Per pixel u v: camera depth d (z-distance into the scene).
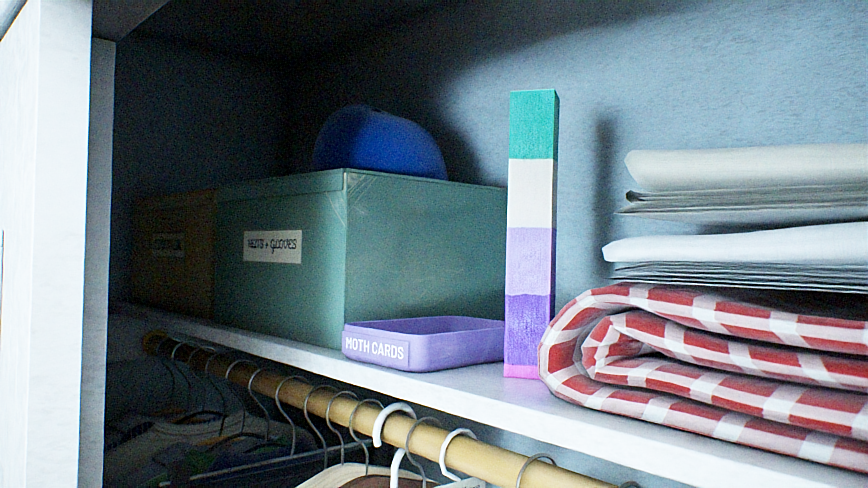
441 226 0.798
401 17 1.159
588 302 0.464
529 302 0.569
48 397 0.435
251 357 1.431
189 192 1.037
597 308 0.471
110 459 0.982
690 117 0.752
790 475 0.329
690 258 0.404
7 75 0.526
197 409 1.228
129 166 1.262
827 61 0.645
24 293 0.443
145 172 1.281
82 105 0.447
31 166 0.436
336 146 0.816
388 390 0.580
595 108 0.852
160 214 1.135
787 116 0.672
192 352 1.075
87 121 0.449
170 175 1.313
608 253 0.444
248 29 1.242
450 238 0.808
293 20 1.187
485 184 1.001
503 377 0.574
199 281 1.005
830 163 0.353
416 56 1.137
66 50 0.441
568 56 0.887
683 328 0.431
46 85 0.433
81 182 0.447
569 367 0.496
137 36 1.270
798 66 0.666
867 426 0.327
